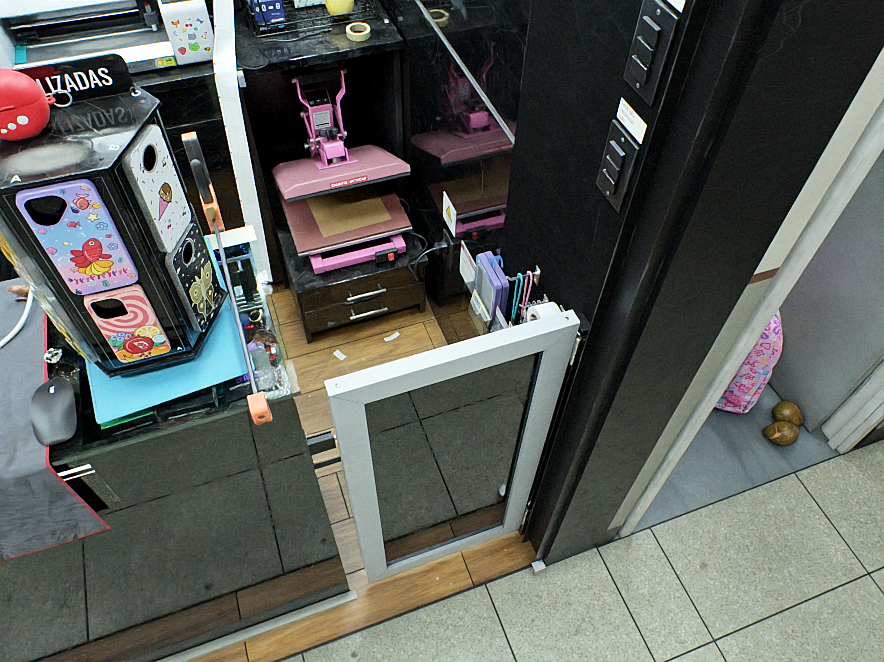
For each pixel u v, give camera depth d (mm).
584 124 1036
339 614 1759
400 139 2100
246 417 1018
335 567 1626
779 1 610
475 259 1741
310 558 1528
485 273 1566
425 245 2147
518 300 1403
